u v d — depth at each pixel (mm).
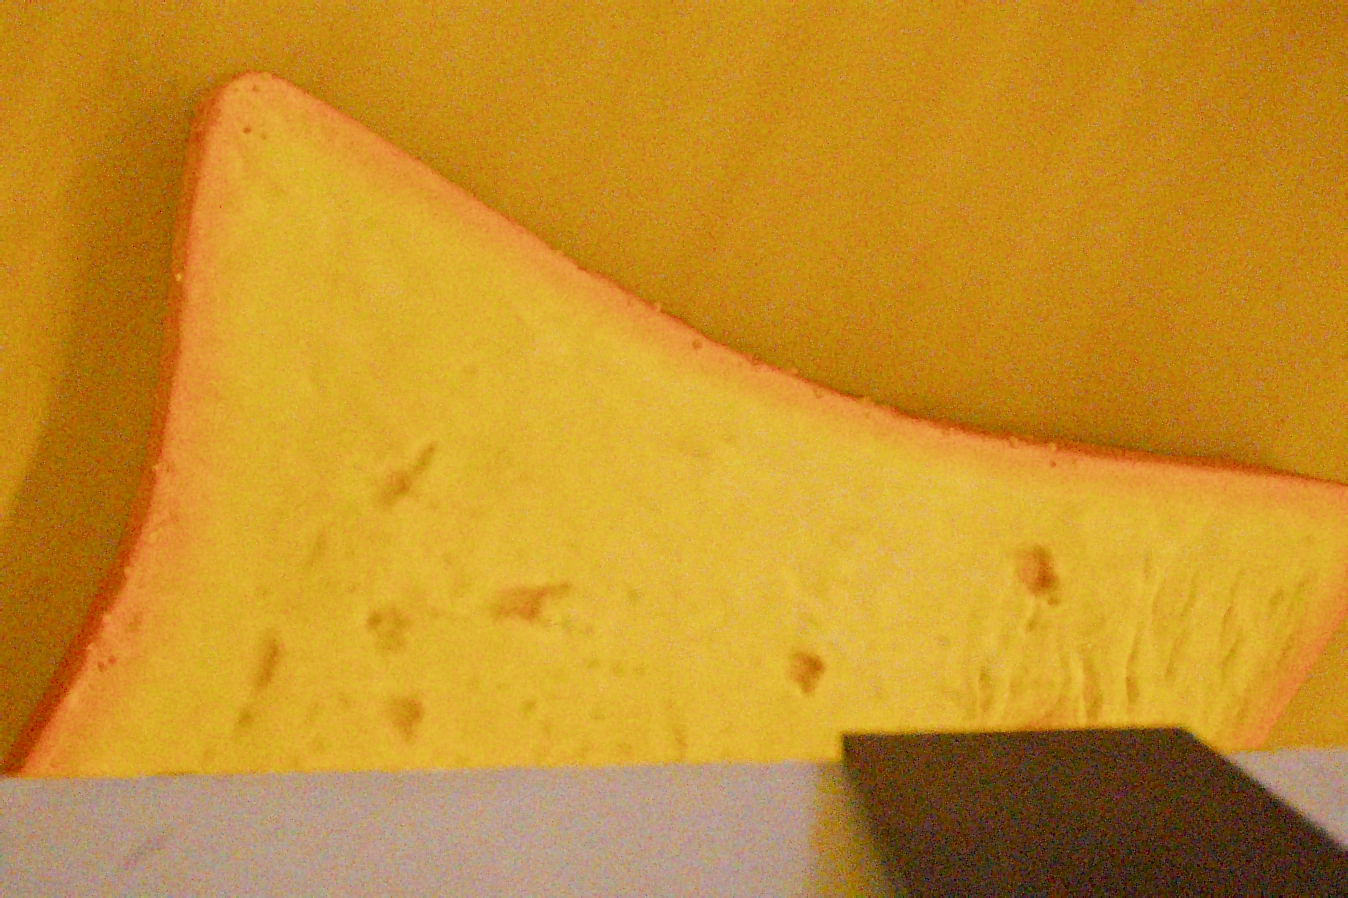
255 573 177
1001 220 209
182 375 173
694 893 62
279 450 176
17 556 185
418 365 179
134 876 65
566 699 186
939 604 196
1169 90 213
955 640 197
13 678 186
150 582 174
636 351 184
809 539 192
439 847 67
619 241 198
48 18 181
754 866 64
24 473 184
